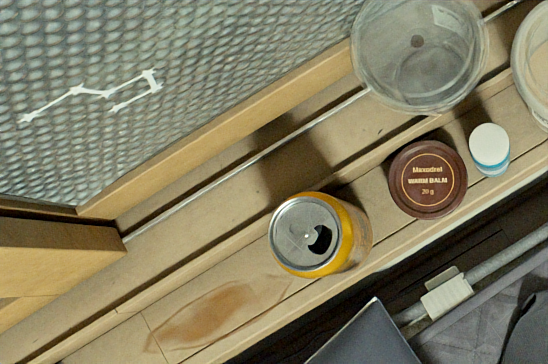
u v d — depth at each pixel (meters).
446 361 0.970
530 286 0.983
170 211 0.678
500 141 0.619
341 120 0.697
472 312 0.985
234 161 0.692
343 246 0.608
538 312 0.965
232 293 0.711
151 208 0.685
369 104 0.699
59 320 0.670
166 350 0.704
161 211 0.685
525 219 1.264
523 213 1.266
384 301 1.240
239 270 0.715
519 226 1.263
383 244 0.719
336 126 0.696
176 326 0.706
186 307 0.710
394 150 0.711
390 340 0.885
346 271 0.668
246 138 0.695
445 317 0.983
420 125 0.689
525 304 0.966
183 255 0.679
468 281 0.998
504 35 0.708
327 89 0.701
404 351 0.888
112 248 0.643
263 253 0.717
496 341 0.973
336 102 0.699
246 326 0.707
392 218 0.722
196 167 0.691
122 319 0.697
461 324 0.982
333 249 0.602
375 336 0.881
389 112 0.698
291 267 0.596
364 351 0.869
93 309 0.672
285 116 0.698
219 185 0.689
